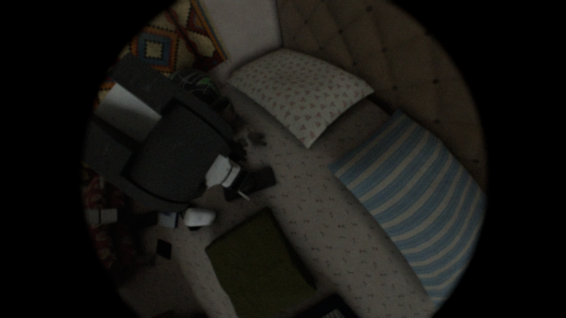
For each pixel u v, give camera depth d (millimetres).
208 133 92
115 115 75
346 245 364
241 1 400
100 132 55
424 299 259
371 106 495
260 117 547
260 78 488
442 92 265
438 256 214
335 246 369
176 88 75
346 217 388
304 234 391
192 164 90
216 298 357
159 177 75
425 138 301
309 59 489
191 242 429
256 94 490
